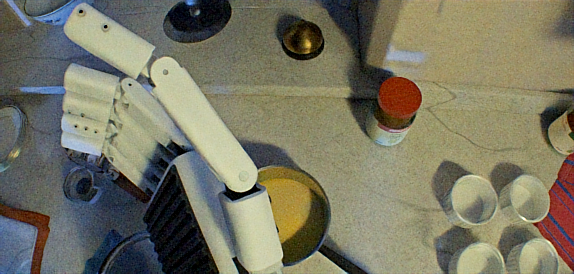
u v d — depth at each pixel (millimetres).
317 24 648
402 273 476
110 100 159
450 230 502
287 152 576
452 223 508
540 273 450
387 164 560
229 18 659
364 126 595
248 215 113
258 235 115
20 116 590
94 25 84
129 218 526
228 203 112
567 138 504
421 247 493
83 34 83
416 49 484
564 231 481
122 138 182
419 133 586
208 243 140
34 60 647
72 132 174
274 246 120
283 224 489
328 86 577
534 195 506
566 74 490
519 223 486
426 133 585
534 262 459
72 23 80
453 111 605
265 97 630
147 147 173
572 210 498
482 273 460
